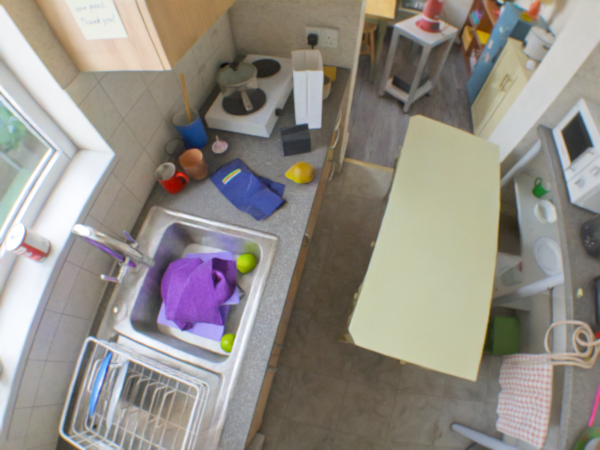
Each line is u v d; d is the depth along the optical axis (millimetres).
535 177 1493
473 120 2242
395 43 1923
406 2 2401
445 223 1071
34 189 645
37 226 650
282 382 1518
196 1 495
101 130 671
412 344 888
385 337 899
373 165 2124
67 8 372
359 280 1767
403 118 2350
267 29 1153
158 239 892
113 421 656
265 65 1143
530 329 1454
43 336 581
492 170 1186
